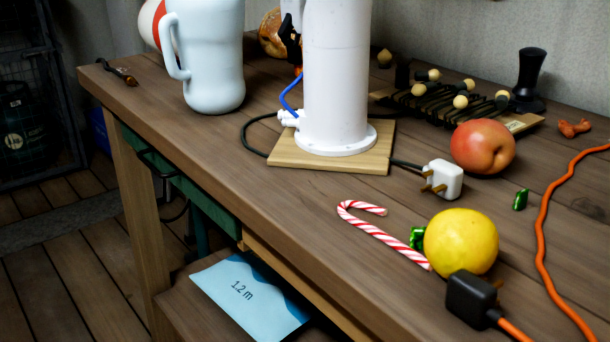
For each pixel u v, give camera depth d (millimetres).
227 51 900
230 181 751
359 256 598
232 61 916
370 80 1091
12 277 1924
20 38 2662
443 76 1099
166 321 1550
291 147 813
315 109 775
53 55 2311
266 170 776
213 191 785
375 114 923
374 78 1101
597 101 914
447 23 1115
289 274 777
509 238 618
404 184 730
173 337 1590
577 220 645
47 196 2408
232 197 736
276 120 930
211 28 864
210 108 939
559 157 784
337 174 760
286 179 752
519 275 562
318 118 778
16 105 2448
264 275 1417
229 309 1368
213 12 851
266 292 1364
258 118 931
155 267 1454
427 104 921
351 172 760
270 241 682
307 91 776
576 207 670
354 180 744
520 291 541
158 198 2298
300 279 754
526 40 985
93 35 2864
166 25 853
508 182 727
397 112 917
